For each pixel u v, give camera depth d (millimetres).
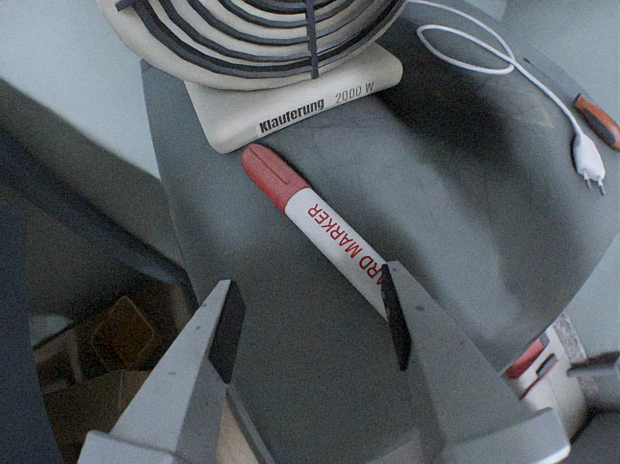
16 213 248
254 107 167
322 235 138
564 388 641
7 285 198
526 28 417
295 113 177
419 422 58
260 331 143
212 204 175
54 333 655
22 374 168
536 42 417
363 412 122
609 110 330
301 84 171
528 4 368
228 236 165
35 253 406
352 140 187
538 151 175
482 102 197
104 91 284
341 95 181
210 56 123
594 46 285
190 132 204
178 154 196
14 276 215
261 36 125
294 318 144
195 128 205
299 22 124
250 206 172
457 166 173
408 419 118
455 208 161
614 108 315
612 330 479
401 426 117
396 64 179
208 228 169
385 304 91
